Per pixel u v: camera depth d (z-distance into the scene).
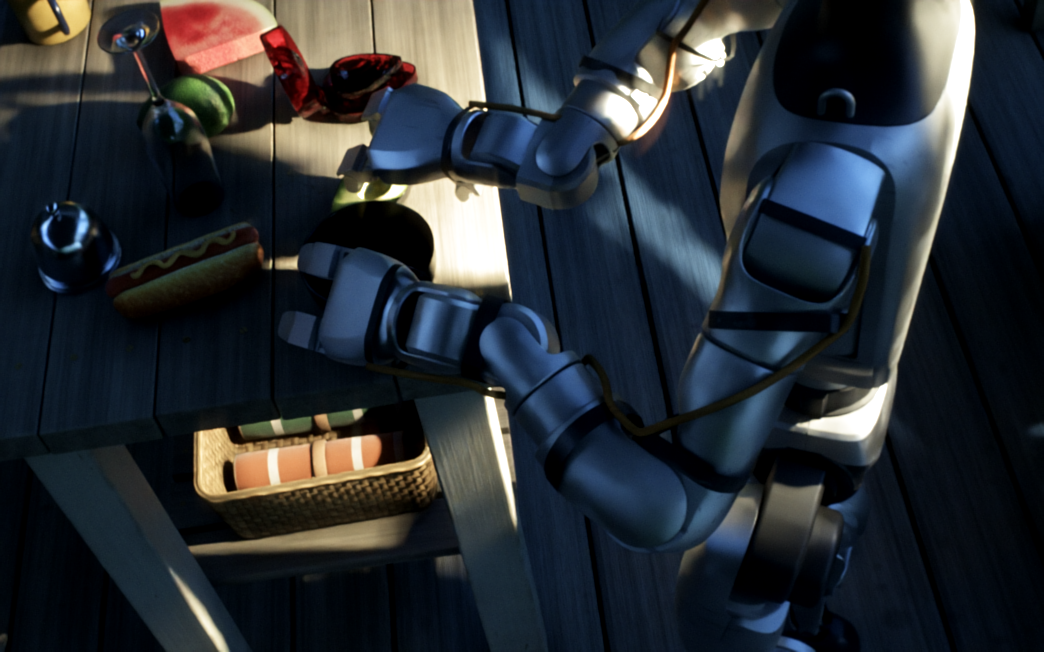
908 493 1.927
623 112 1.103
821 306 0.822
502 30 2.664
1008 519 1.874
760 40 2.523
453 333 0.938
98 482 1.435
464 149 1.156
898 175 0.841
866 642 1.814
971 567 1.845
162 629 1.703
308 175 1.385
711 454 0.861
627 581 1.933
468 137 1.156
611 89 1.101
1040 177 2.201
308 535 1.784
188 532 1.841
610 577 1.942
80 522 1.496
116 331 1.313
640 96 1.100
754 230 0.828
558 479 0.908
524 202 2.391
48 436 1.261
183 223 1.381
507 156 1.106
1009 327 2.051
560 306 2.242
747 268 0.839
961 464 1.936
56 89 1.546
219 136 1.446
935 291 2.114
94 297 1.345
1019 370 2.005
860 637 1.819
